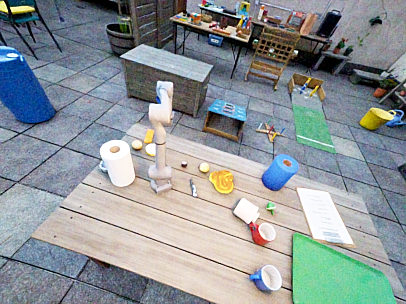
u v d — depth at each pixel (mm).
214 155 1181
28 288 1182
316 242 889
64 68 2898
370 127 3271
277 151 2478
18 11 2616
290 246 871
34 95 1891
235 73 3984
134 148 1071
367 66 4958
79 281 1235
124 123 2314
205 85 2603
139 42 3081
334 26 4234
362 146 2918
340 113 3561
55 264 1273
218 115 2732
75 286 1214
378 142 3073
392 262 1721
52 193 1586
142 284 1273
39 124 2062
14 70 1687
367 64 4930
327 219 1004
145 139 1148
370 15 4319
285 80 4205
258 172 1150
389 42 4554
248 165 1175
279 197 1050
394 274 879
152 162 1056
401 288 845
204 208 922
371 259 905
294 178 1170
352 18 4411
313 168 2377
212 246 808
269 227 834
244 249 823
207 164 1064
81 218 791
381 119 3110
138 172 995
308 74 4733
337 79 4831
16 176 1632
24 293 1166
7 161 1711
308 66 5170
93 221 791
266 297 720
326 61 5090
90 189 883
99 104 2475
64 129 2077
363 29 4496
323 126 3120
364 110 3823
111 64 3264
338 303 754
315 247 887
